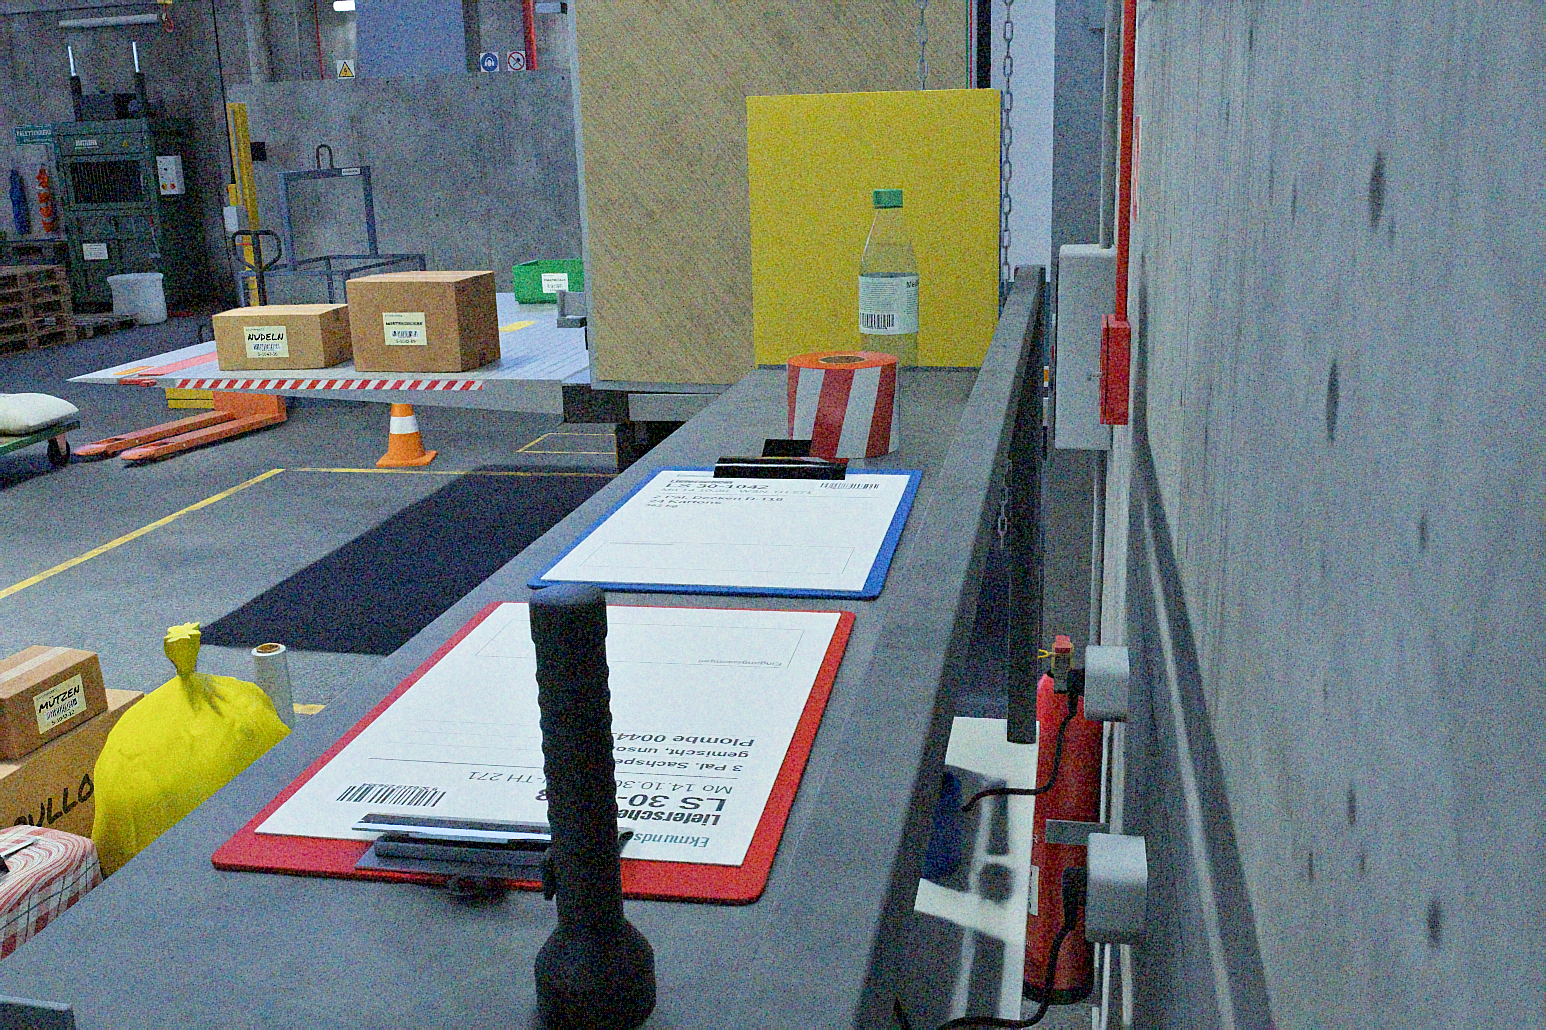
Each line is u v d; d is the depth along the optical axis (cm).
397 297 456.4
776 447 119.7
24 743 311.7
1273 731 53.3
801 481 114.9
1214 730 73.9
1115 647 178.5
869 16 362.4
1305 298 48.6
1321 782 43.1
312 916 53.4
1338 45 43.2
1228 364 72.0
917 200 161.1
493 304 477.5
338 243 1095.8
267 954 50.9
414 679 75.8
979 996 140.8
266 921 53.1
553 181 1048.1
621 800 61.2
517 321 578.9
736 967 49.4
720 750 65.8
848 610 85.5
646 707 71.0
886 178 161.3
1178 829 94.2
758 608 85.4
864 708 46.1
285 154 1085.0
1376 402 36.9
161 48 1548.4
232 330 474.8
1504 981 24.8
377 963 50.2
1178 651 98.7
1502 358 26.0
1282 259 54.1
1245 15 67.6
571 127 1034.5
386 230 1085.0
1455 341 29.3
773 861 56.6
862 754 42.7
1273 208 56.9
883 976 34.4
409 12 1468.1
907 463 121.7
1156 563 125.5
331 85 1062.7
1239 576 65.2
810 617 83.2
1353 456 39.7
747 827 58.5
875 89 366.8
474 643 80.6
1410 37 33.7
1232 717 66.3
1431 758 30.3
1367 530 37.6
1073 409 258.9
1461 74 29.2
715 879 54.7
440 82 1045.1
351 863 56.7
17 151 1618.0
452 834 55.2
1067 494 300.2
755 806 60.3
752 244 167.0
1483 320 27.3
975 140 157.9
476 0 1465.9
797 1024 29.9
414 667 78.4
